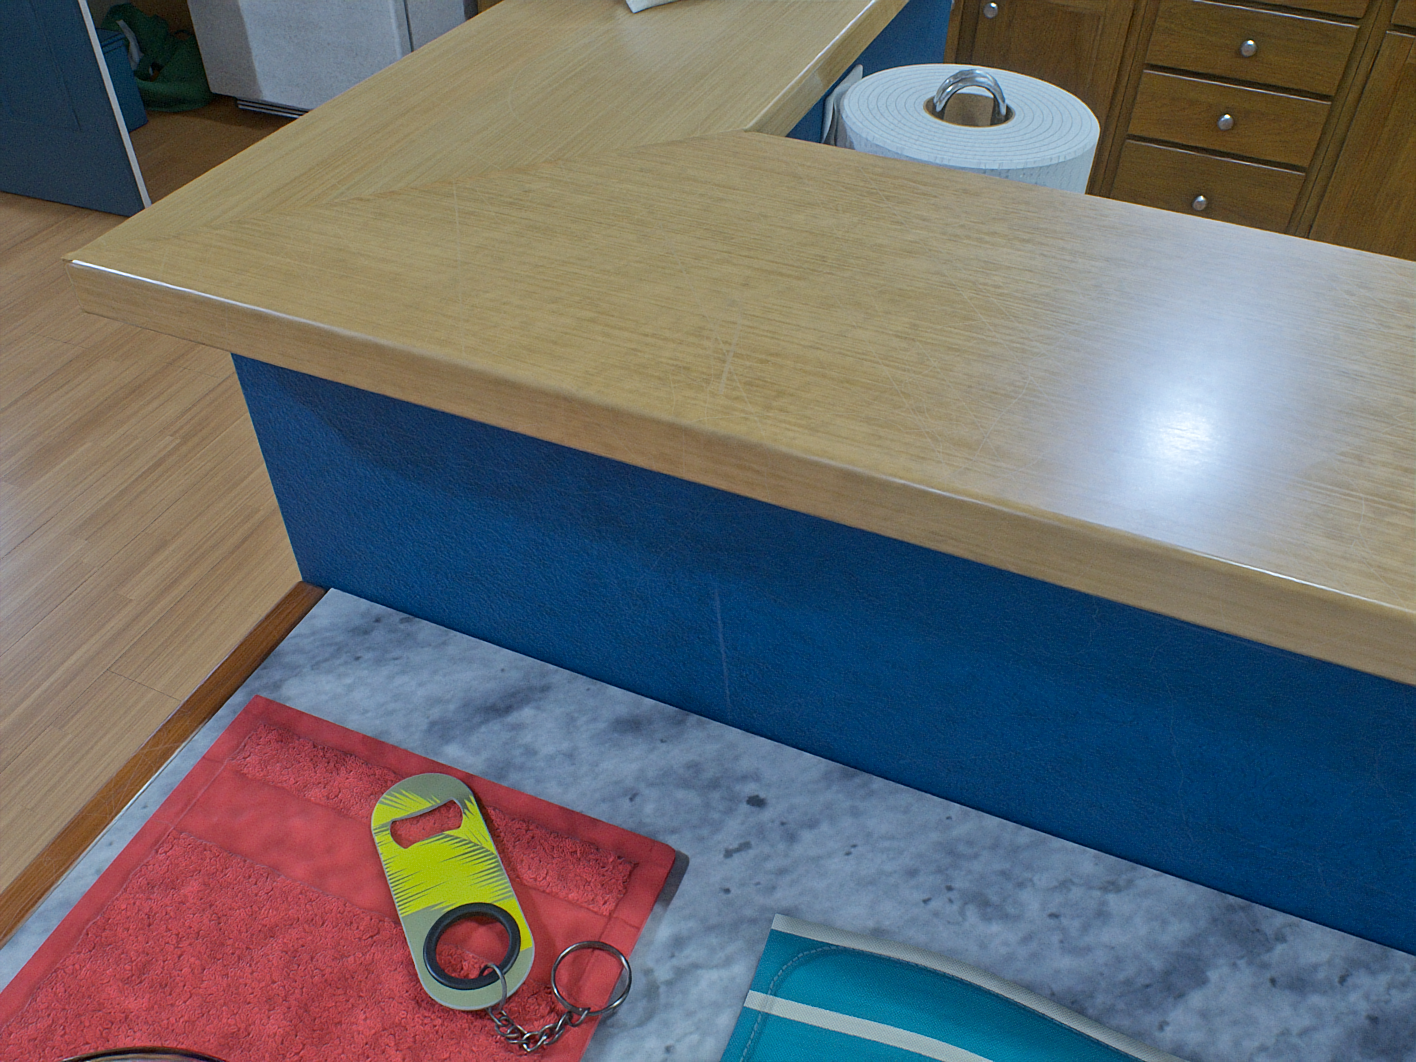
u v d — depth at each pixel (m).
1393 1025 0.371
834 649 0.413
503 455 0.418
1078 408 0.328
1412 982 0.382
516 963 0.377
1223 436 0.319
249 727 0.457
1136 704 0.370
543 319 0.361
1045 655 0.373
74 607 1.933
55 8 2.621
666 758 0.454
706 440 0.323
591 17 0.579
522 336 0.353
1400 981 0.383
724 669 0.446
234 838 0.419
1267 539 0.287
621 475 0.400
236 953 0.385
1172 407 0.329
